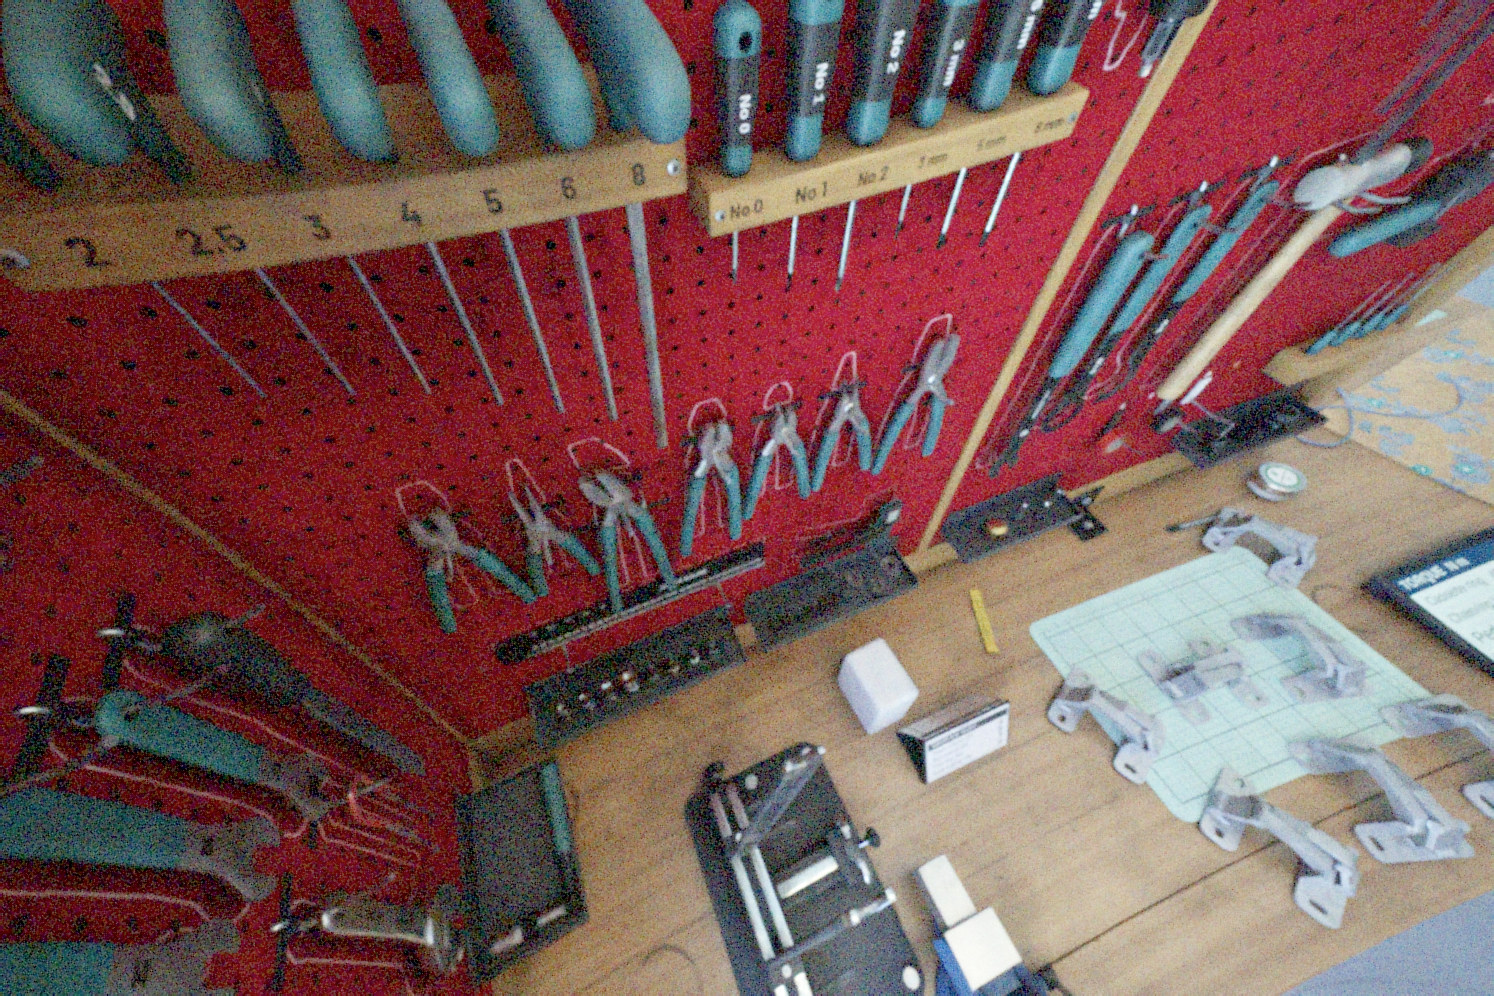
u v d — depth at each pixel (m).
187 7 0.212
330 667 0.549
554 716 0.823
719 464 0.577
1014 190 0.517
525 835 0.756
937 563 1.102
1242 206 0.650
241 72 0.210
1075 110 0.434
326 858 0.464
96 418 0.366
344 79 0.203
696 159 0.384
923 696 0.976
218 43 0.208
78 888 0.298
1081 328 0.665
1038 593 1.086
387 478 0.467
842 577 0.948
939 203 0.492
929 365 0.614
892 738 0.938
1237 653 0.968
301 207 0.250
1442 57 0.631
